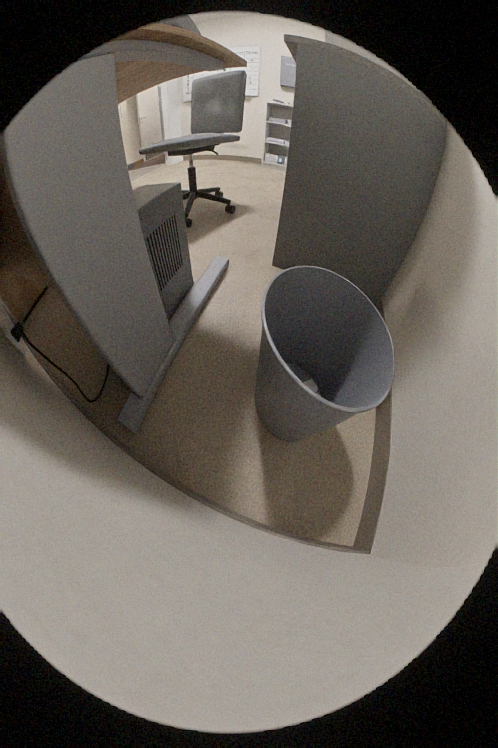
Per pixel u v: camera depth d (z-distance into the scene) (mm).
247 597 75
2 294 454
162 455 461
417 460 259
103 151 130
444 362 234
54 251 146
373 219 420
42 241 122
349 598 77
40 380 279
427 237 283
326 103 198
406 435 327
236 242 857
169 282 550
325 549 289
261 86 934
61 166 89
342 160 331
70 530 51
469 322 149
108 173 161
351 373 386
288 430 383
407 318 417
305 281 354
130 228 257
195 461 458
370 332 317
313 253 647
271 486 433
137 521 114
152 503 179
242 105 523
